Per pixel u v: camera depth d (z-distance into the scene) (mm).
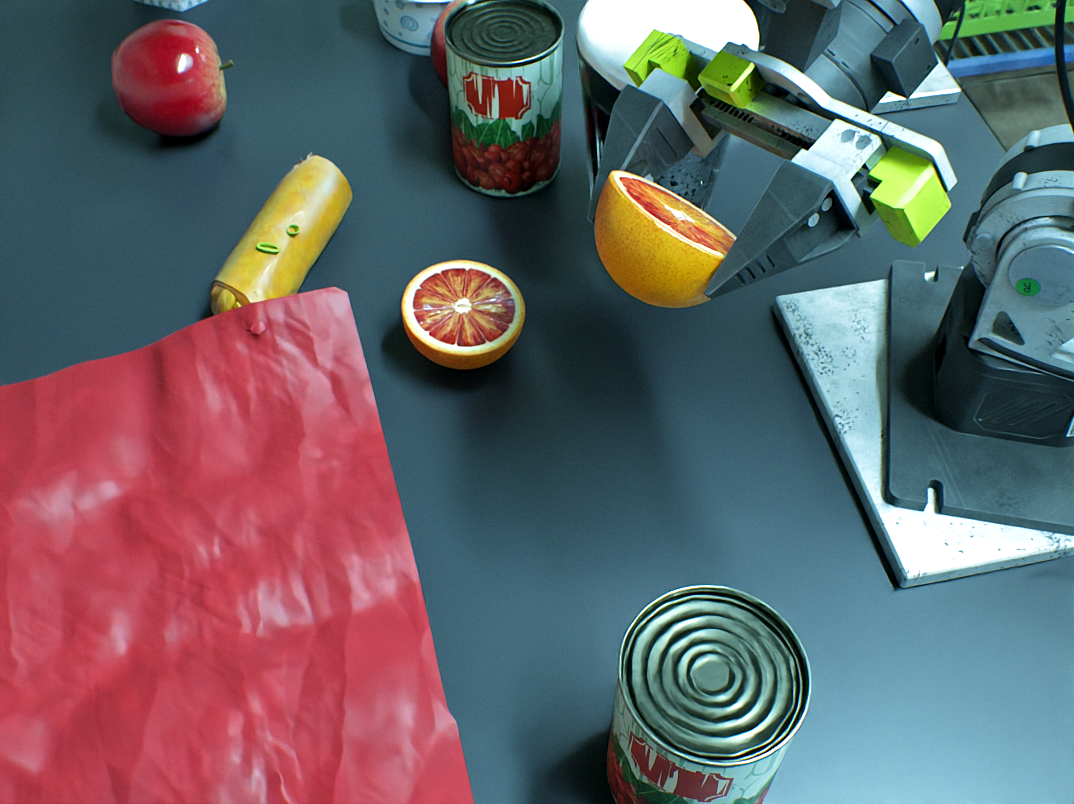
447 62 721
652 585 591
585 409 662
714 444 647
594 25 630
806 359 670
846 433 636
